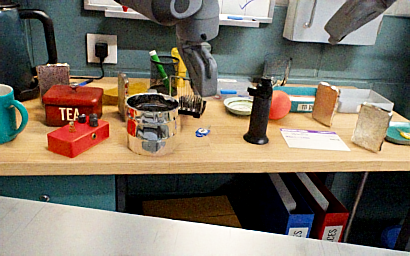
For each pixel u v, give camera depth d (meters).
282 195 1.170
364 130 0.835
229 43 1.166
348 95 1.158
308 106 1.010
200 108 0.940
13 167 0.660
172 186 1.357
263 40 1.181
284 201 1.142
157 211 1.208
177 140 0.793
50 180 0.714
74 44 1.085
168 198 1.377
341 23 0.654
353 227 1.614
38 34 1.056
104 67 1.129
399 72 1.321
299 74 1.255
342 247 0.546
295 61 1.232
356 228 1.620
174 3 0.623
